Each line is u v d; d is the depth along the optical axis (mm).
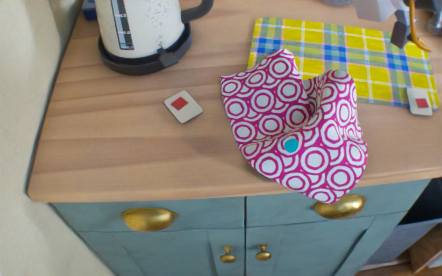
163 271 971
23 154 588
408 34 544
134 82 690
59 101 676
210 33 755
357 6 523
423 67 673
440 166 552
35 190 570
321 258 938
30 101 623
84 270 799
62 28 768
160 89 676
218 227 722
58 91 691
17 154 567
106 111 654
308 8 790
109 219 686
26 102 607
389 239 1062
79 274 767
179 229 725
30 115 621
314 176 535
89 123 641
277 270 996
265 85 637
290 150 535
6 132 536
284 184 553
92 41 768
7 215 517
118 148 608
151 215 647
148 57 682
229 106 639
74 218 684
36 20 642
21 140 584
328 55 698
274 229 742
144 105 657
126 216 658
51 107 669
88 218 683
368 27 749
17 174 562
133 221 651
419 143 580
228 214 677
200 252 855
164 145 607
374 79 659
